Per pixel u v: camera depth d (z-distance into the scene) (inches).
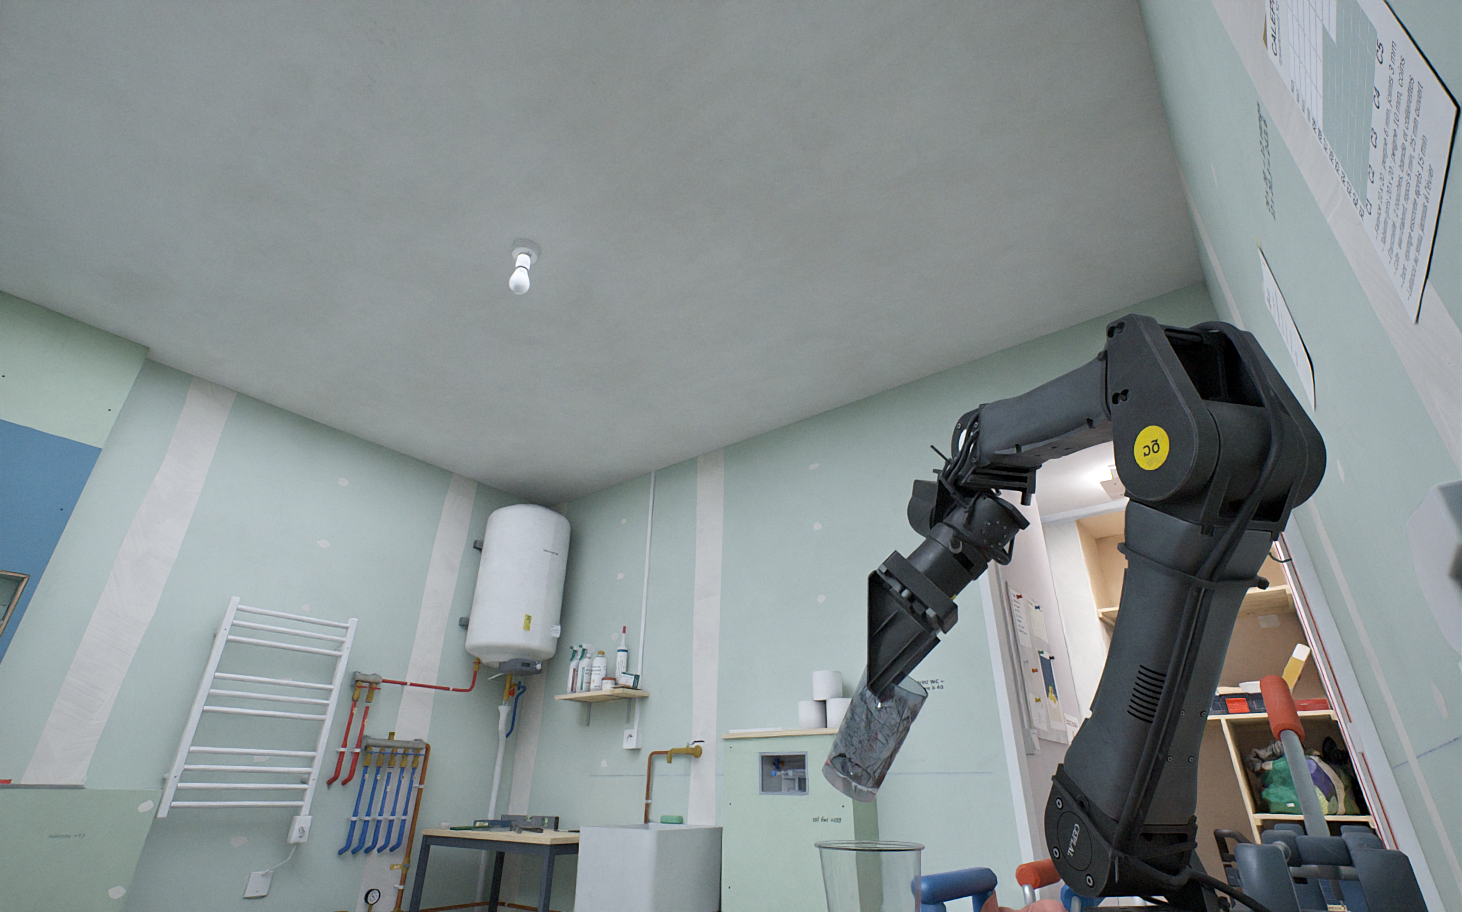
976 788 85.30
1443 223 15.05
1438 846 49.60
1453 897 50.84
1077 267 88.56
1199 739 16.40
